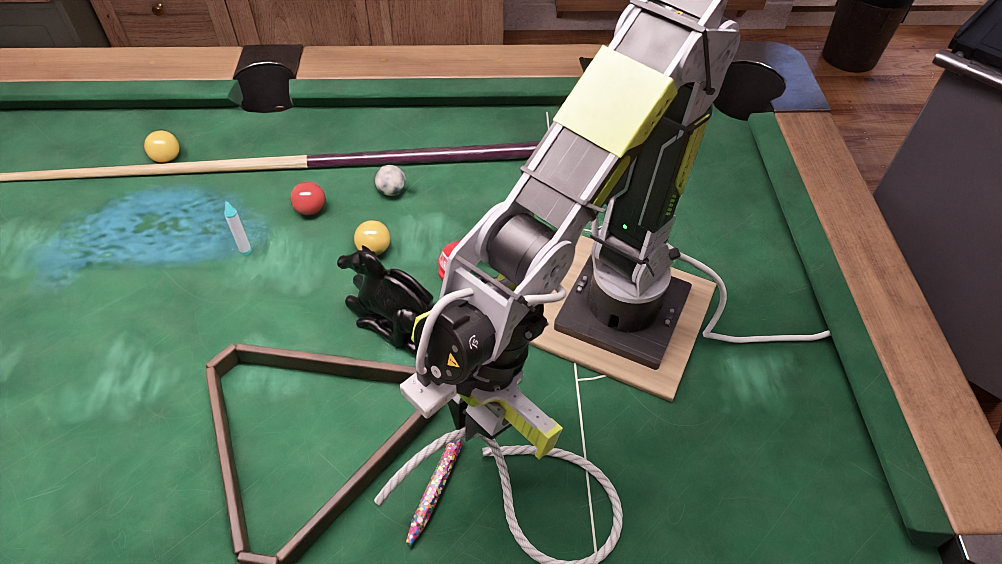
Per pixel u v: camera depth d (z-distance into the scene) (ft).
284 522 2.530
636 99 1.880
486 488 2.616
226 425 2.712
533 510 2.566
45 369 2.917
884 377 2.780
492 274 3.259
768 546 2.493
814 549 2.488
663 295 2.862
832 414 2.823
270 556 2.360
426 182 3.638
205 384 2.881
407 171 3.689
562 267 1.977
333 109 4.005
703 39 1.868
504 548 2.480
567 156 1.935
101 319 3.078
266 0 7.416
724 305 2.855
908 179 4.826
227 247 3.346
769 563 2.457
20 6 6.941
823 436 2.762
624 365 2.916
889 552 2.485
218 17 7.521
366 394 2.859
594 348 2.967
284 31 7.697
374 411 2.811
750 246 3.383
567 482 2.634
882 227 3.289
